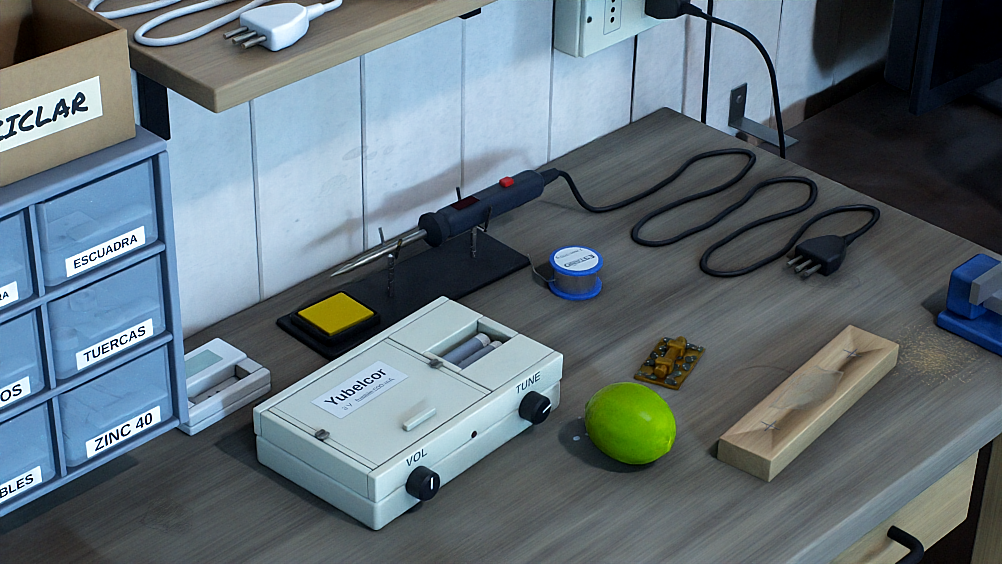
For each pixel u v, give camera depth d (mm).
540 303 1631
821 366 1528
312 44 1323
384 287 1636
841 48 2128
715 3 1930
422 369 1466
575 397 1522
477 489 1426
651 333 1598
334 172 1634
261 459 1439
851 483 1440
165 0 1365
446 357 1491
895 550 1550
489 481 1434
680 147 1860
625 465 1452
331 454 1379
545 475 1441
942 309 1636
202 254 1562
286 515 1397
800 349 1583
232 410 1494
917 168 1959
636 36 1858
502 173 1793
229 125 1529
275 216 1604
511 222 1739
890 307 1637
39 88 1212
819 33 2085
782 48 2045
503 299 1635
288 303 1624
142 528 1382
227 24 1346
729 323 1612
